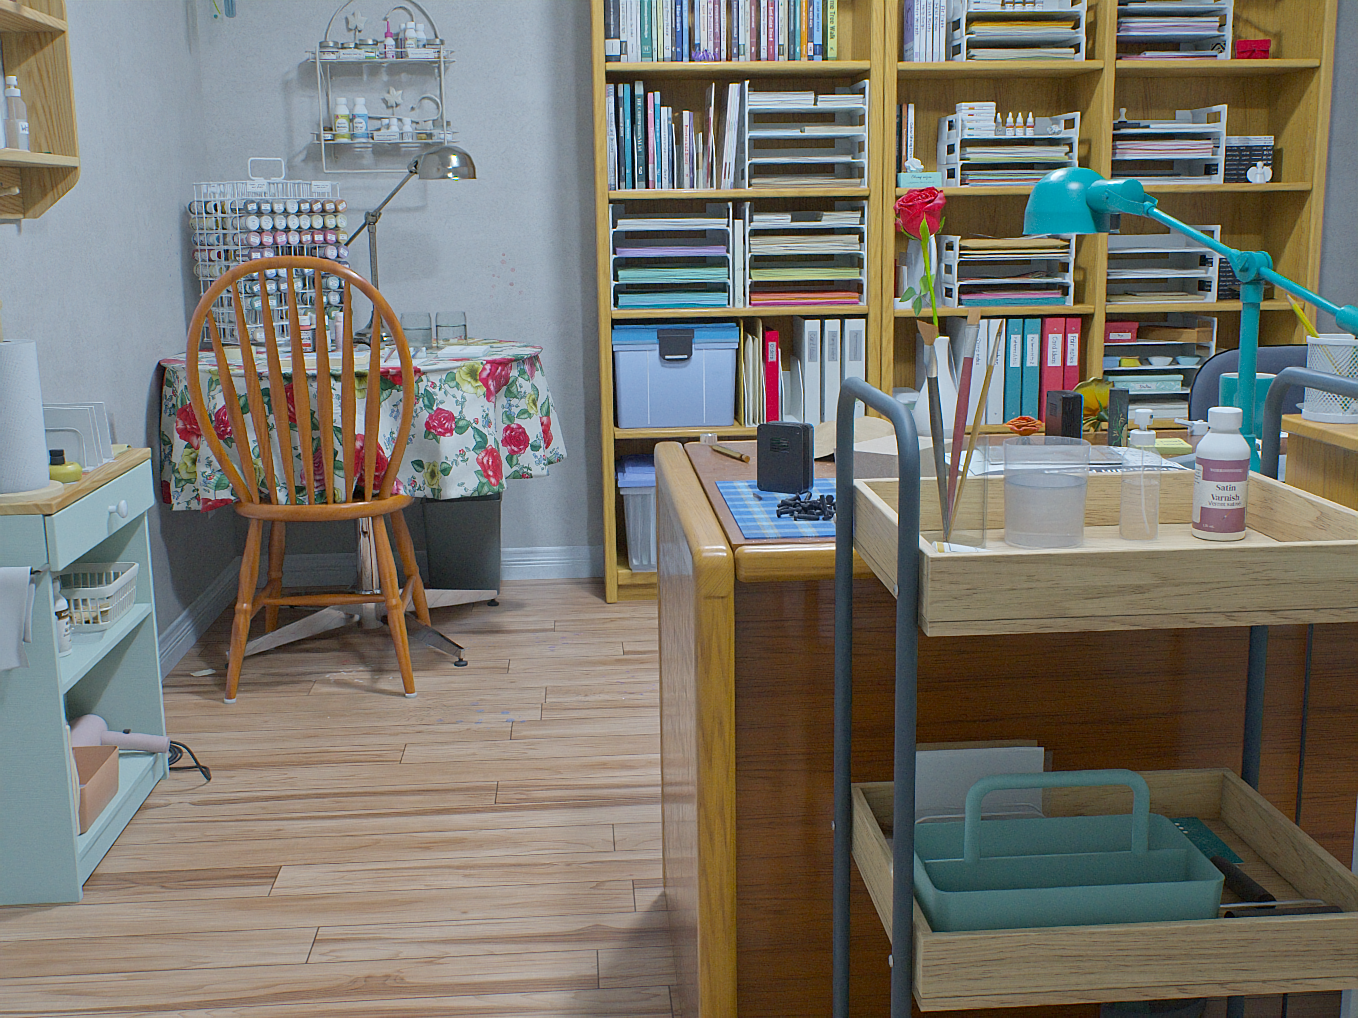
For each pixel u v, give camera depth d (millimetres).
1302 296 1584
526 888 2444
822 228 4357
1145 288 4445
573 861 2543
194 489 3526
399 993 2120
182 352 3891
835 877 1575
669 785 2175
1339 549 1211
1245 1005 2056
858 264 4248
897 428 1208
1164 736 1687
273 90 4195
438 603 4075
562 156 4288
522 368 3666
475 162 4273
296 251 4062
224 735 3185
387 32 4111
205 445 3408
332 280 3985
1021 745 1534
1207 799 1614
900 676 1229
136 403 3472
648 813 2741
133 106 3515
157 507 3621
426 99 4230
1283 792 1711
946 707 1661
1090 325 4202
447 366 3438
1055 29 4027
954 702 1661
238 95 4191
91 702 2899
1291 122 4250
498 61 4225
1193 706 1683
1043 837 1432
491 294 4348
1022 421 2182
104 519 2542
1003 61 4011
